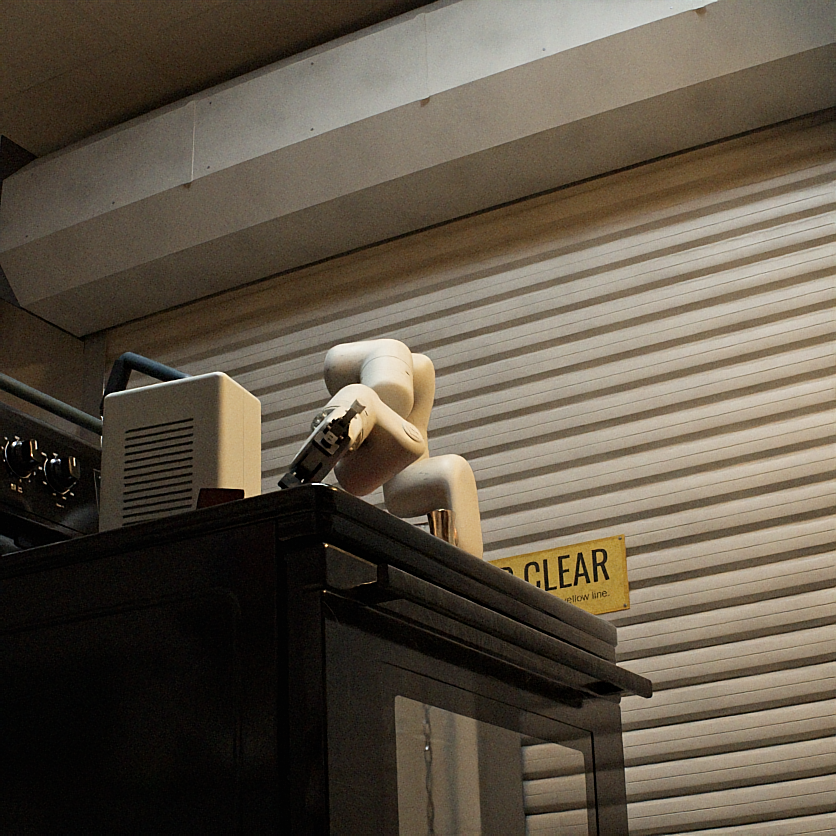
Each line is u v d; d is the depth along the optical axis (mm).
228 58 4153
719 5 3171
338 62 3655
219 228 3814
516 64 3383
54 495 2068
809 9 3111
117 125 4146
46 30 3980
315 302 3963
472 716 1765
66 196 4001
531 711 1898
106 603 1674
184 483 1859
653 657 3224
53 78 4184
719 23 3189
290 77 3719
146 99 4314
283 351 3966
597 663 1957
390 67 3566
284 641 1560
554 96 3384
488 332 3687
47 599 1720
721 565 3203
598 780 2030
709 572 3221
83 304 4133
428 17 3557
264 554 1586
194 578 1622
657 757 3145
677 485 3305
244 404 1931
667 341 3427
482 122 3467
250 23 4010
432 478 2625
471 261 3757
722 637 3154
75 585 1705
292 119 3671
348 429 2152
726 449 3273
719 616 3166
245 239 3843
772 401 3253
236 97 3792
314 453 2156
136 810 1569
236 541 1609
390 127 3545
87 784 1611
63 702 1663
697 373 3381
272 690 1530
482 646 1815
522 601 1928
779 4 3128
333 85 3639
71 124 4410
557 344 3582
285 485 2104
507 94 3418
